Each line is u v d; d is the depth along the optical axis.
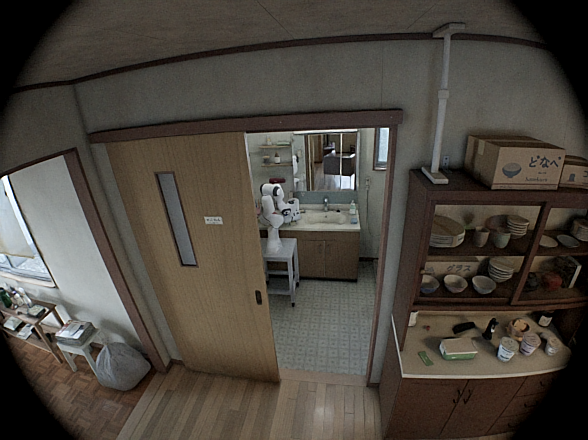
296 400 2.041
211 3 0.580
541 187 0.963
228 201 1.505
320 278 3.389
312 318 2.825
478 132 1.180
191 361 2.261
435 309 1.282
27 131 1.145
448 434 1.539
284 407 1.993
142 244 1.755
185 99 1.339
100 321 2.344
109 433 1.773
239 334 1.984
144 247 1.764
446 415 1.444
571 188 0.966
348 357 2.368
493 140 1.035
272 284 3.373
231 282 1.767
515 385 1.258
